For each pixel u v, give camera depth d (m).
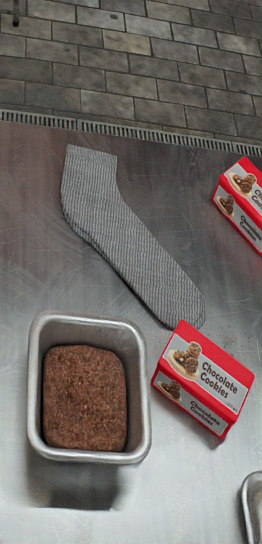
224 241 1.140
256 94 2.739
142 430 0.860
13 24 2.576
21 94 2.407
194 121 2.557
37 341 0.885
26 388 0.920
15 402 0.906
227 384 0.941
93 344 0.939
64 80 2.498
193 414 0.954
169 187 1.171
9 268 1.009
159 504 0.883
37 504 0.844
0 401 0.901
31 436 0.817
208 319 1.052
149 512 0.875
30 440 0.815
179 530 0.872
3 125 1.149
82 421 0.890
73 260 1.045
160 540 0.859
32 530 0.826
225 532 0.885
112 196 1.115
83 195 1.101
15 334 0.957
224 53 2.821
